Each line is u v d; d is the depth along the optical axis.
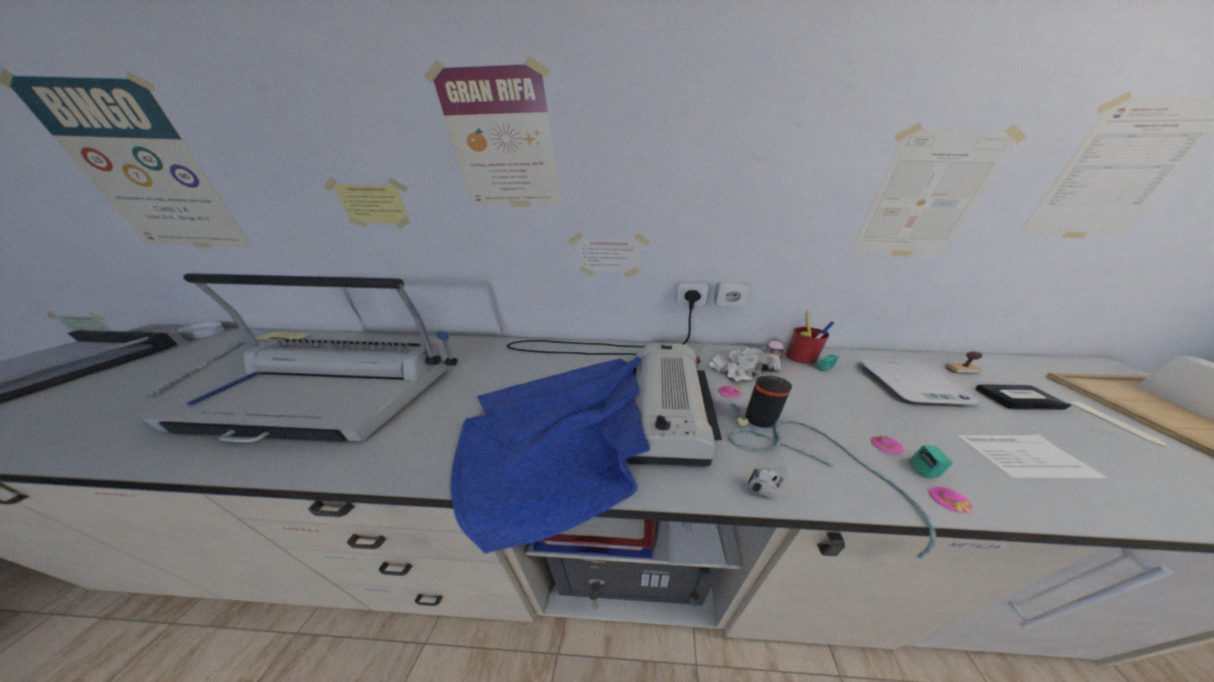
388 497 0.482
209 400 0.624
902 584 0.613
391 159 0.734
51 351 0.847
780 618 0.770
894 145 0.665
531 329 0.993
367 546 0.599
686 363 0.714
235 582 0.848
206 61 0.648
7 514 0.661
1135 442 0.605
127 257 0.924
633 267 0.854
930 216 0.740
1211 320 0.850
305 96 0.673
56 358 0.814
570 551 0.734
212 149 0.743
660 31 0.584
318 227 0.839
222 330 1.007
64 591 1.021
